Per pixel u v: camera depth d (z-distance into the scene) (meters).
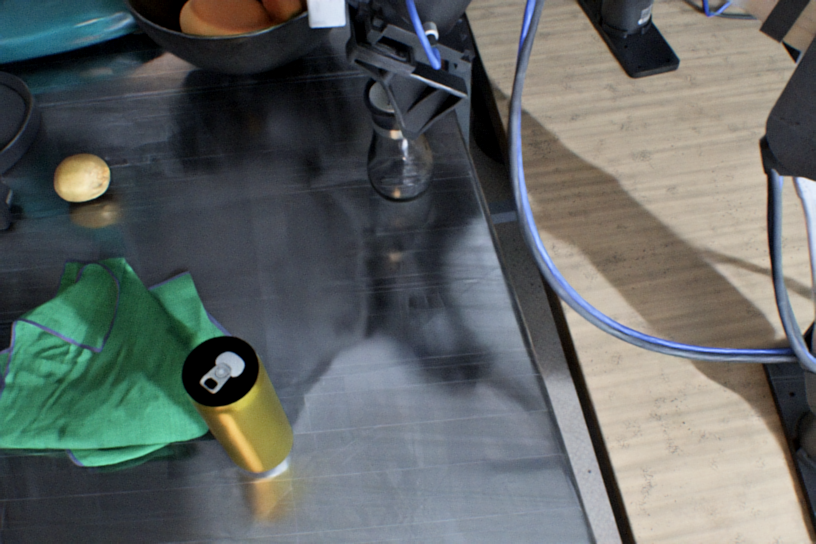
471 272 0.684
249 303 0.675
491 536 0.558
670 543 0.636
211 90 0.827
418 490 0.579
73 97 0.833
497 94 0.932
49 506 0.581
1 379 0.641
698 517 0.647
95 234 0.725
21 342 0.659
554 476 0.581
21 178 0.770
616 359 0.732
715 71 0.943
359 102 0.807
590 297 0.771
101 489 0.587
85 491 0.587
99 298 0.673
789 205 0.824
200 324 0.654
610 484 0.695
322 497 0.579
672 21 0.997
